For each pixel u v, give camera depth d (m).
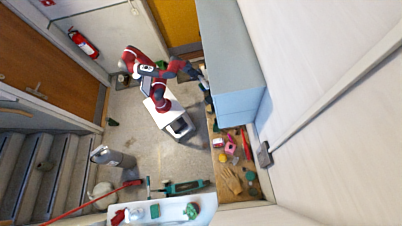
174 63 1.284
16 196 1.933
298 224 0.471
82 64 2.528
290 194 0.670
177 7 2.318
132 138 2.581
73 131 2.387
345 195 0.347
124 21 2.248
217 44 0.868
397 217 0.243
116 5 2.051
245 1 0.816
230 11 0.959
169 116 1.862
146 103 1.988
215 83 0.769
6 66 1.616
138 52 1.376
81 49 2.559
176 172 2.255
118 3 2.032
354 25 0.258
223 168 1.418
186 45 2.950
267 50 0.643
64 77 2.225
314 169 0.451
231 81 0.759
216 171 1.417
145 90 1.455
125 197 2.230
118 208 1.282
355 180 0.312
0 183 1.952
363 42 0.248
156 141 2.492
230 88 0.745
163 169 2.302
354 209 0.329
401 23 0.185
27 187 1.998
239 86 0.741
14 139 2.159
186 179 2.196
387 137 0.238
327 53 0.325
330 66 0.323
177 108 1.887
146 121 2.664
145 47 2.688
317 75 0.367
